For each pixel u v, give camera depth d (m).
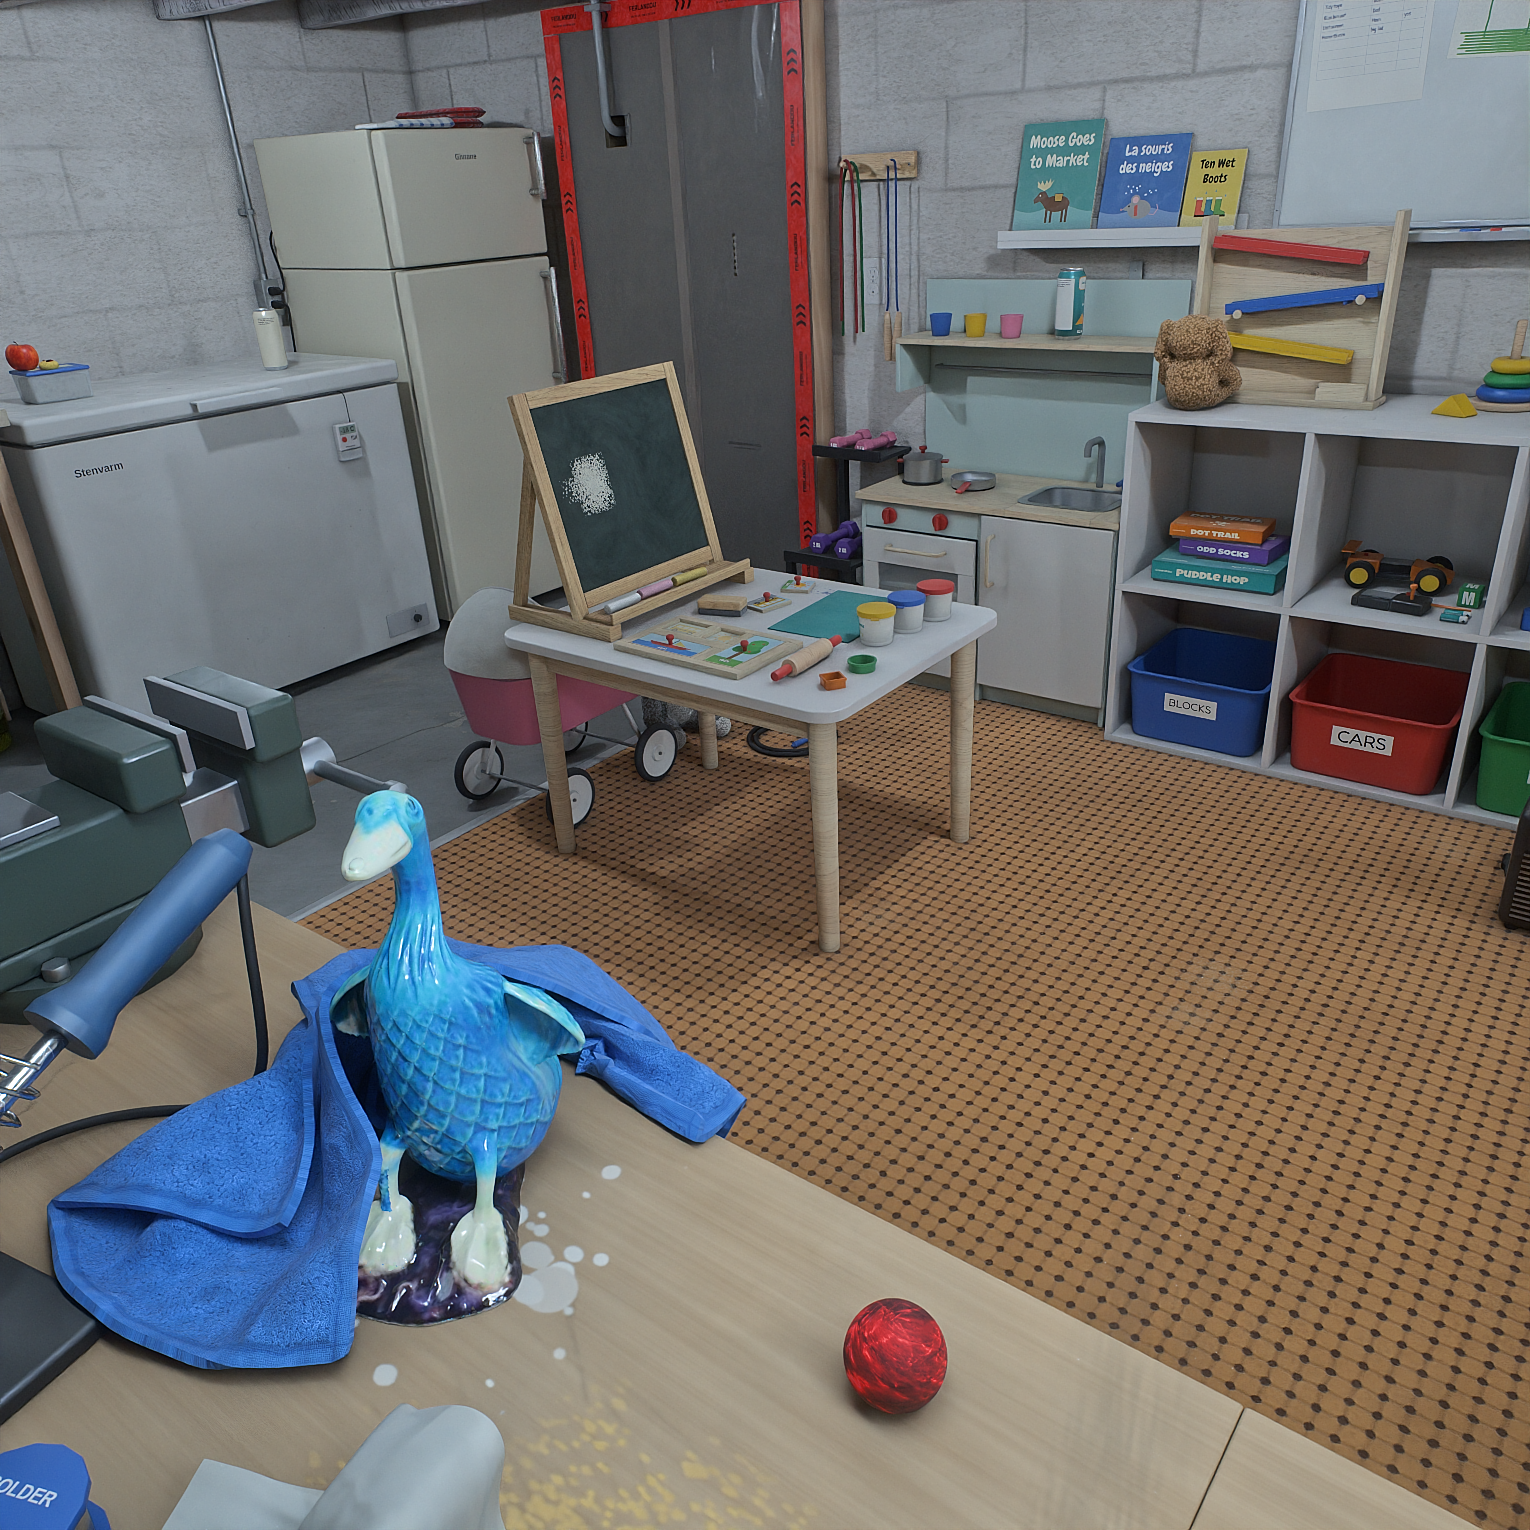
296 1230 0.517
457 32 3.932
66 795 0.699
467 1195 0.524
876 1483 0.413
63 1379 0.466
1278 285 2.655
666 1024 2.096
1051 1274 1.592
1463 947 2.183
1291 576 2.610
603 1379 0.453
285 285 3.859
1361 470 2.812
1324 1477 0.408
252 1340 0.457
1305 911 2.307
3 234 3.301
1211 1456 0.416
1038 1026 2.042
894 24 3.086
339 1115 0.501
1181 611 3.189
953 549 3.130
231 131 3.674
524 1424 0.439
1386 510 2.812
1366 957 2.170
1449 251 2.571
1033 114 2.965
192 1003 0.677
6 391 3.386
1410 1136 1.781
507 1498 0.415
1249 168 2.733
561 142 3.718
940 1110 1.873
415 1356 0.466
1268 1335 1.498
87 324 3.507
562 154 3.732
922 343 3.176
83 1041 0.480
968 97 3.042
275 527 3.396
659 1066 0.585
